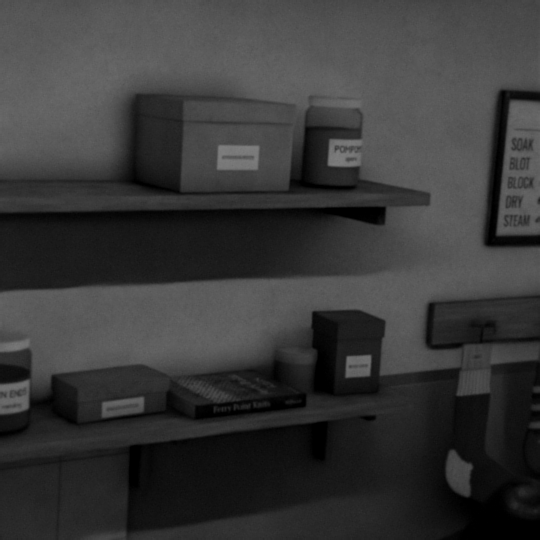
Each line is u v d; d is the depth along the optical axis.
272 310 2.312
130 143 2.106
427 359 2.529
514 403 2.676
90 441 1.933
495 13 2.473
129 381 2.029
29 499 2.107
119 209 1.894
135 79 2.092
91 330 2.126
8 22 1.965
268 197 2.029
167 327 2.202
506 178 2.550
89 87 2.052
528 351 2.673
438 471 2.594
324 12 2.265
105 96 2.069
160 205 1.929
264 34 2.207
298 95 2.265
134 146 2.111
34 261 2.051
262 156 2.043
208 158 1.990
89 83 2.051
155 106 2.020
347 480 2.472
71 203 1.852
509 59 2.511
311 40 2.260
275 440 2.365
